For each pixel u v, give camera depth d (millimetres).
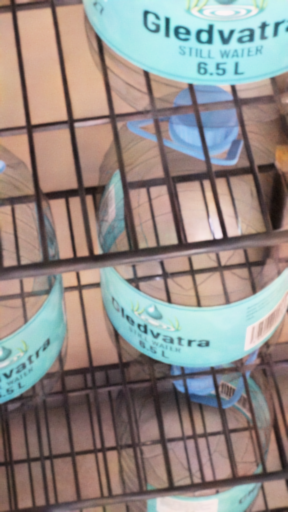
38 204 835
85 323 1267
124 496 1164
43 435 1808
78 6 1151
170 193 839
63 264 810
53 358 1176
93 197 1353
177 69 813
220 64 802
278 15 774
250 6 759
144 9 779
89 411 1675
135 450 1190
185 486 1170
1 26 1157
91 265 811
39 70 1217
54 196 1356
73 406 1834
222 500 1455
